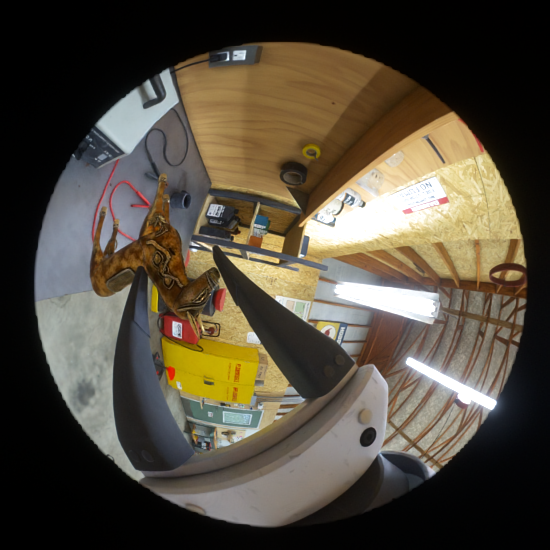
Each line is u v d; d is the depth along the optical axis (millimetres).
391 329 3253
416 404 1510
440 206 293
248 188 706
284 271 2308
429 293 551
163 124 108
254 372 1873
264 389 2429
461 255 566
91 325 353
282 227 1355
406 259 1410
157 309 1373
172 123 133
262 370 1965
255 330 65
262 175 567
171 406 1529
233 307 2188
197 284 78
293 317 56
